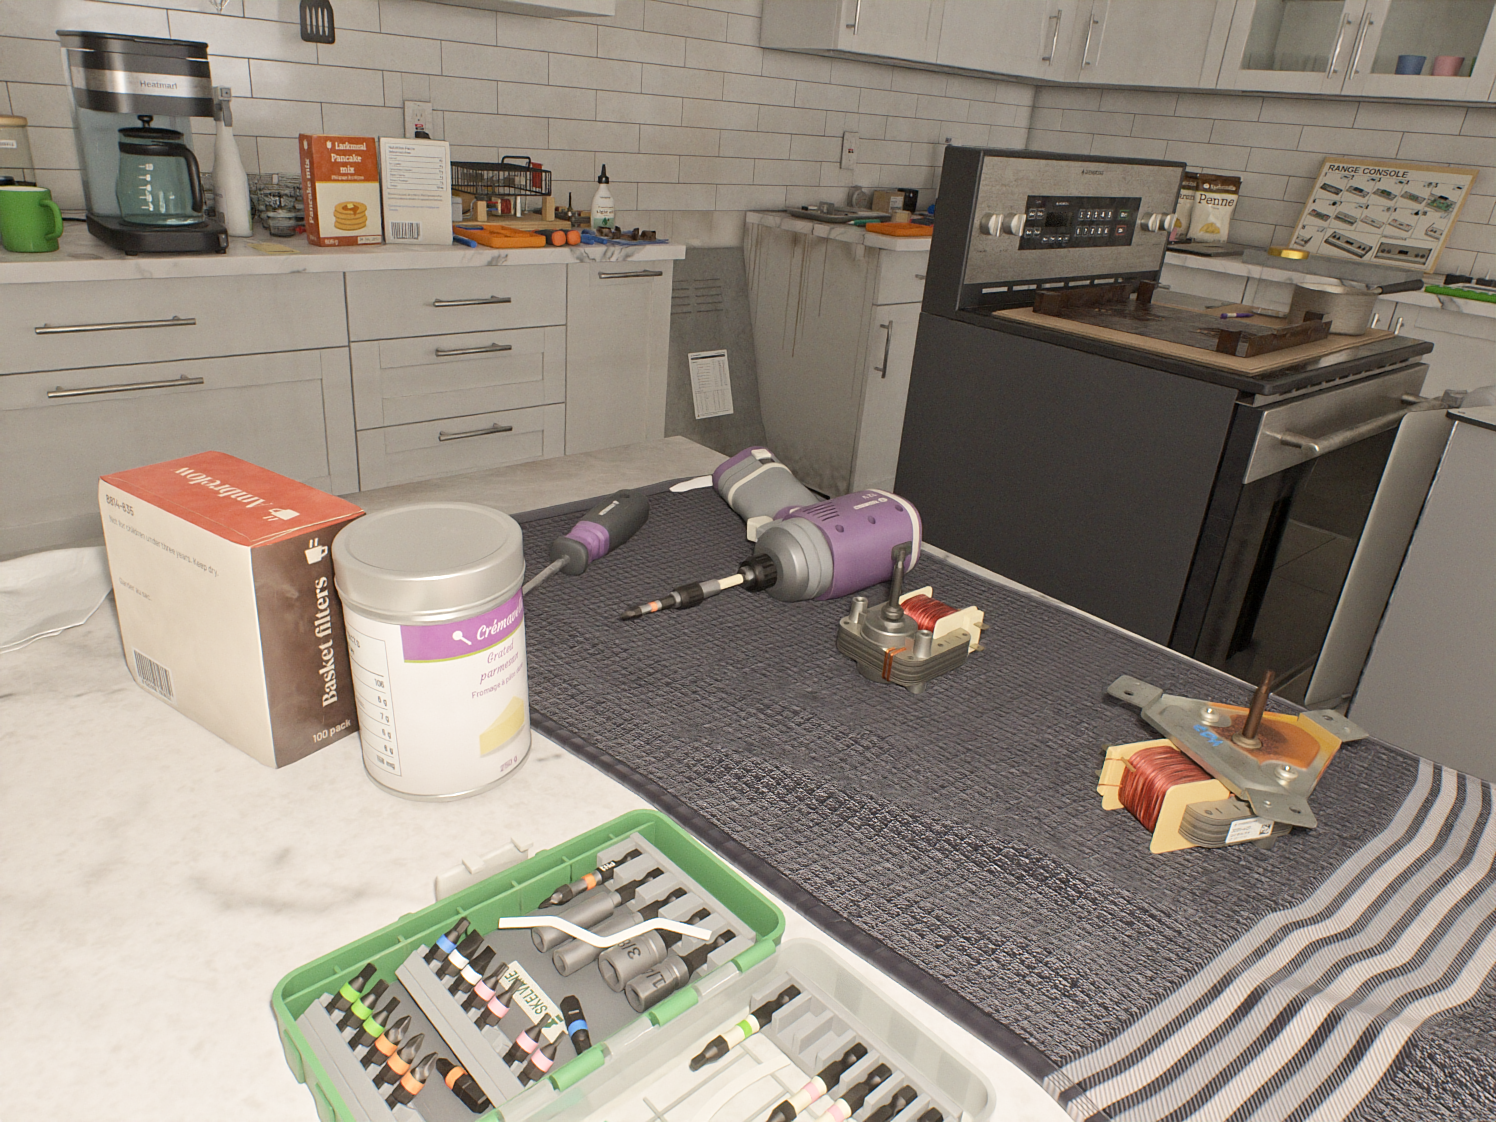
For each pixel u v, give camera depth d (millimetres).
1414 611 1728
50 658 566
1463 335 2711
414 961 373
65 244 1769
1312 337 1818
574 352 2371
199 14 2168
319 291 1945
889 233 2988
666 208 3121
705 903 410
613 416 2522
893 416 3259
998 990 396
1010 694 606
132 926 397
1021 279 2007
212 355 1860
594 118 2857
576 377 2399
